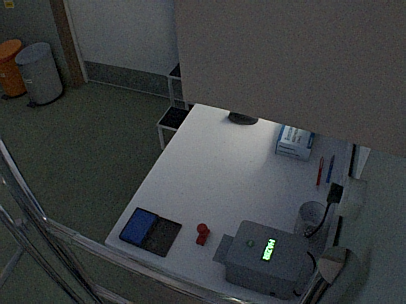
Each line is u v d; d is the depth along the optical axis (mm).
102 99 2655
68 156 2270
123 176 2142
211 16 355
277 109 408
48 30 2467
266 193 1066
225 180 1106
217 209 1035
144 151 2274
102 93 2706
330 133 401
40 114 2581
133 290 1651
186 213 1030
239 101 423
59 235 794
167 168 1146
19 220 761
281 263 774
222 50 381
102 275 1706
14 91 2705
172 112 2153
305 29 324
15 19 2515
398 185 423
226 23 355
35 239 1845
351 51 320
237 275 822
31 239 1844
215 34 369
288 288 774
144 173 2152
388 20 280
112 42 2426
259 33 348
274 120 422
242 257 790
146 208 1045
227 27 358
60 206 2000
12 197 716
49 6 2285
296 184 1084
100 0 2191
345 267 433
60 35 2440
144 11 2136
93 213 1965
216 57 391
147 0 2067
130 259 752
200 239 952
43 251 1794
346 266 434
